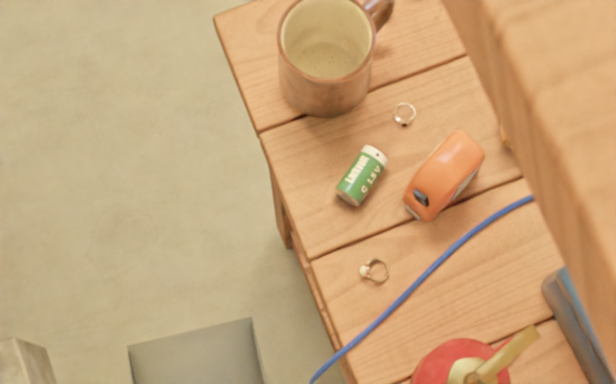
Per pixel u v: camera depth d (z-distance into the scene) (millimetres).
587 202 151
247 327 1634
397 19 857
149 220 1687
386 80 841
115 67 1768
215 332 1631
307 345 1626
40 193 1700
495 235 802
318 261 796
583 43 158
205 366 1615
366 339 778
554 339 778
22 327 1633
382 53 848
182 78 1762
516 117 164
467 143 754
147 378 1609
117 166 1715
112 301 1647
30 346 1515
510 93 163
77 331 1632
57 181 1707
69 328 1633
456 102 835
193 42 1782
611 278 149
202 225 1685
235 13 859
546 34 158
